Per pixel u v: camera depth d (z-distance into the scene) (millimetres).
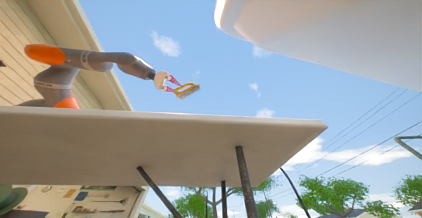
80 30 1995
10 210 1542
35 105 725
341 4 55
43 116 319
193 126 352
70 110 337
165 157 490
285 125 356
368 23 62
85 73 2477
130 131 366
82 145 420
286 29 92
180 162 525
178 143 416
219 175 643
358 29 70
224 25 151
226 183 744
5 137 382
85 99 2655
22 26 1704
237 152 411
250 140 407
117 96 2913
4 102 1608
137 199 5695
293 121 369
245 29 132
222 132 374
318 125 363
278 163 541
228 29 162
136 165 543
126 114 340
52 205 5294
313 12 67
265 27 106
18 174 607
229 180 704
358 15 58
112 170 581
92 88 2729
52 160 500
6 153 455
